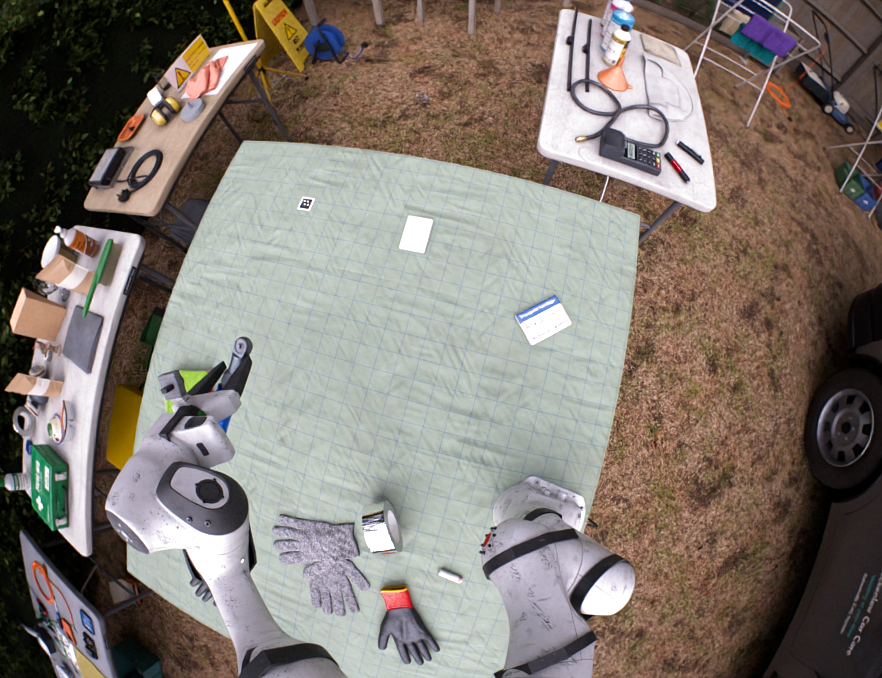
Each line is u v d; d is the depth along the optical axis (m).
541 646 0.313
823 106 1.978
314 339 0.868
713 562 1.369
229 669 1.242
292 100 1.871
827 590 0.829
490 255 0.906
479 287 0.891
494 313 0.879
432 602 0.749
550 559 0.416
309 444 0.822
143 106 1.032
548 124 0.948
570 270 0.899
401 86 1.869
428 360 0.858
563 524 0.567
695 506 1.433
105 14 0.653
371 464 0.814
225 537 0.309
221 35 1.487
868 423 0.994
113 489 0.263
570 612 0.350
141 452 0.320
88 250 0.839
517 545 0.432
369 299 0.886
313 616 0.735
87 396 0.798
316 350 0.863
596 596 0.406
